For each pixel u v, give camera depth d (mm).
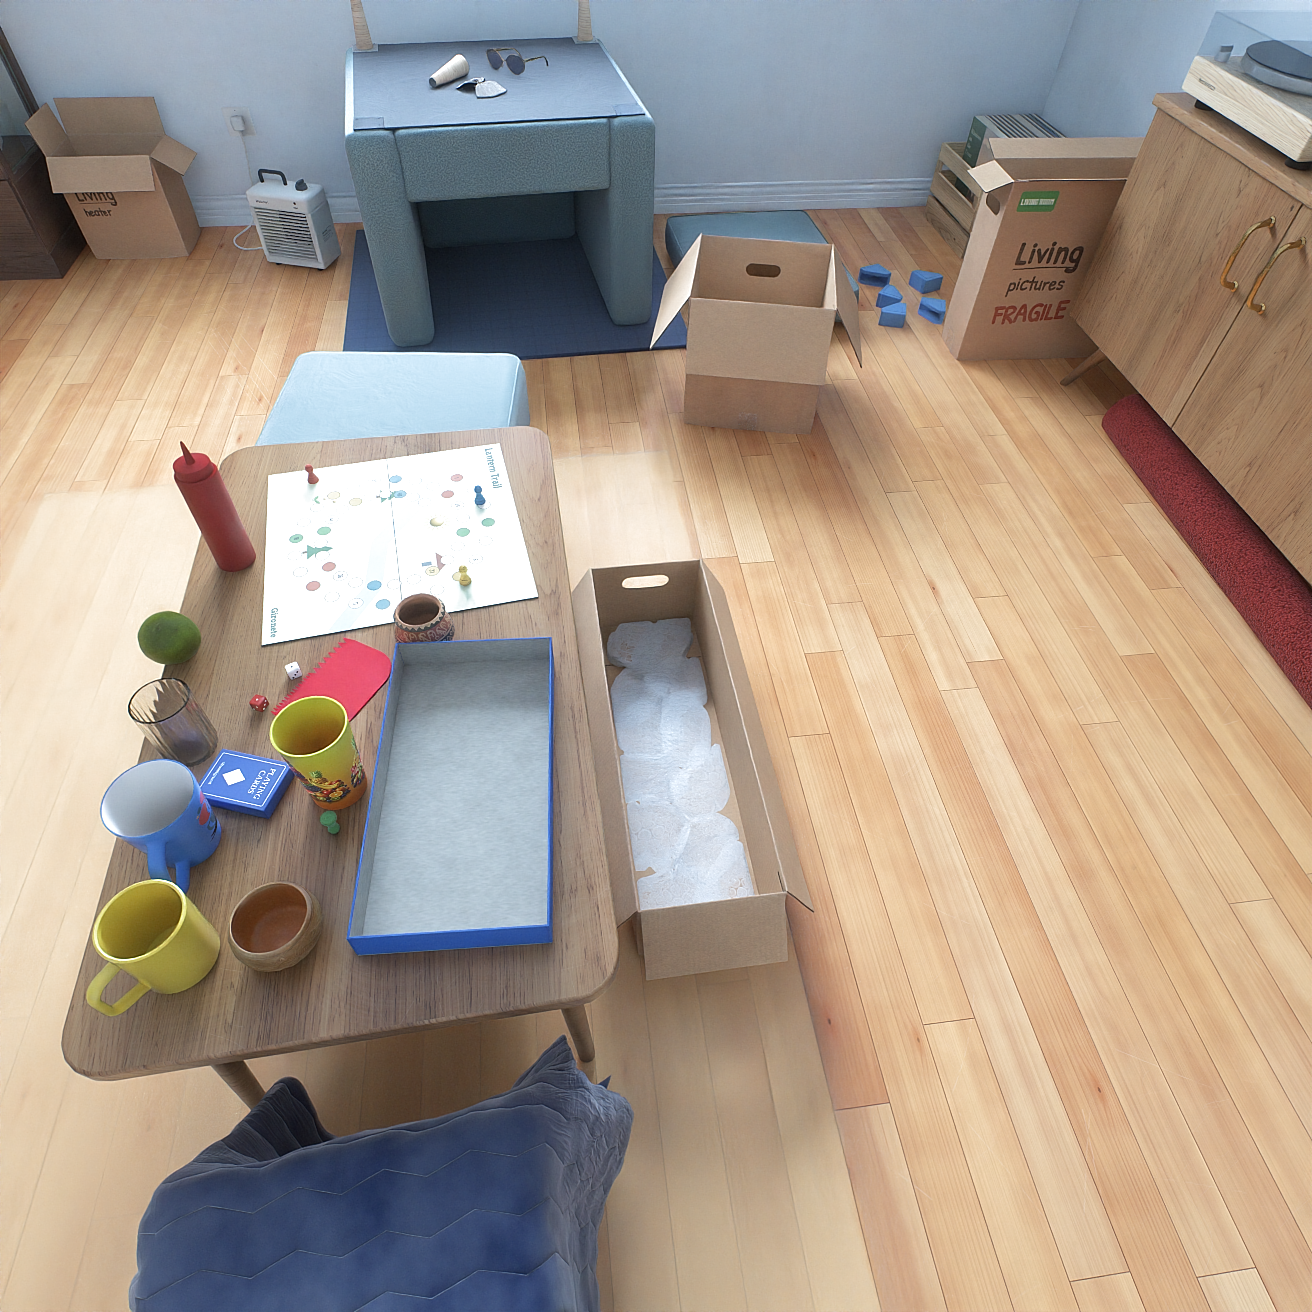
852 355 2474
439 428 1624
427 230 2762
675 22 2661
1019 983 1288
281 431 1605
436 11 2562
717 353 1984
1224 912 1371
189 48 2554
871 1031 1237
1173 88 2390
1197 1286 1049
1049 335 2428
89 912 1325
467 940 853
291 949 817
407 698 1076
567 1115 881
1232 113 1677
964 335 2404
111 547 1866
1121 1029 1248
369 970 853
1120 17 2577
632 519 1970
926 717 1615
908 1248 1067
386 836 949
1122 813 1488
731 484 2065
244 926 858
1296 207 1555
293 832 952
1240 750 1583
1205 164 1756
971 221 2812
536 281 2699
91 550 1858
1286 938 1345
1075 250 2239
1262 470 1677
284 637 1138
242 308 2564
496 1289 737
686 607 1729
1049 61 2883
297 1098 1004
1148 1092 1192
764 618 1774
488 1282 741
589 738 1046
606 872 930
